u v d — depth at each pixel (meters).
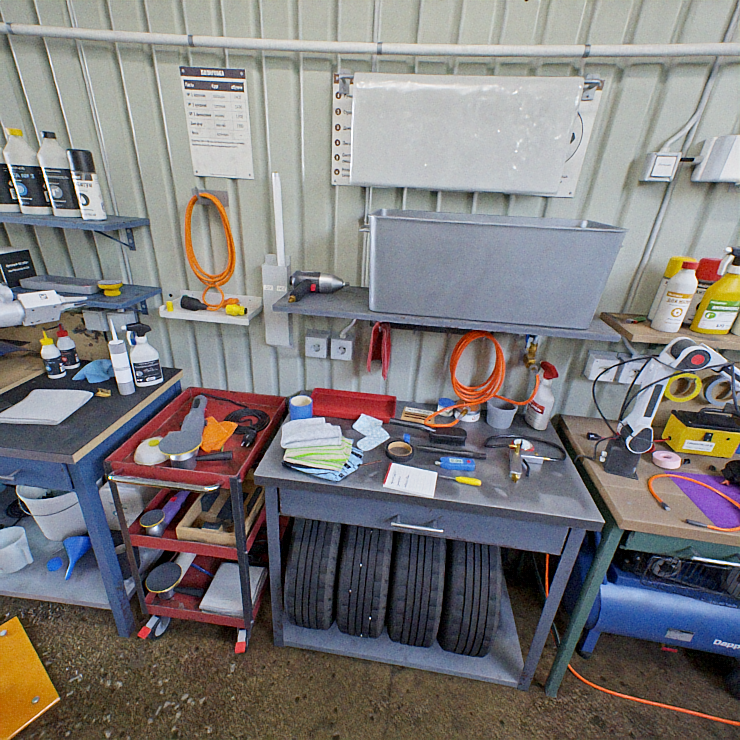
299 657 1.579
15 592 1.586
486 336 1.422
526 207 1.317
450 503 1.168
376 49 1.156
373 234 1.113
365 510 1.249
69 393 1.453
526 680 1.494
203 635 1.636
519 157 1.179
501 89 1.122
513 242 1.071
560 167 1.177
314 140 1.315
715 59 1.130
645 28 1.111
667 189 1.261
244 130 1.326
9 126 1.424
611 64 1.148
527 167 1.190
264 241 1.473
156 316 1.655
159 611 1.552
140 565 1.699
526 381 1.567
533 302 1.136
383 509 1.238
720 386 1.462
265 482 1.226
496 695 1.505
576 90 1.104
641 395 1.202
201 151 1.369
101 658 1.554
